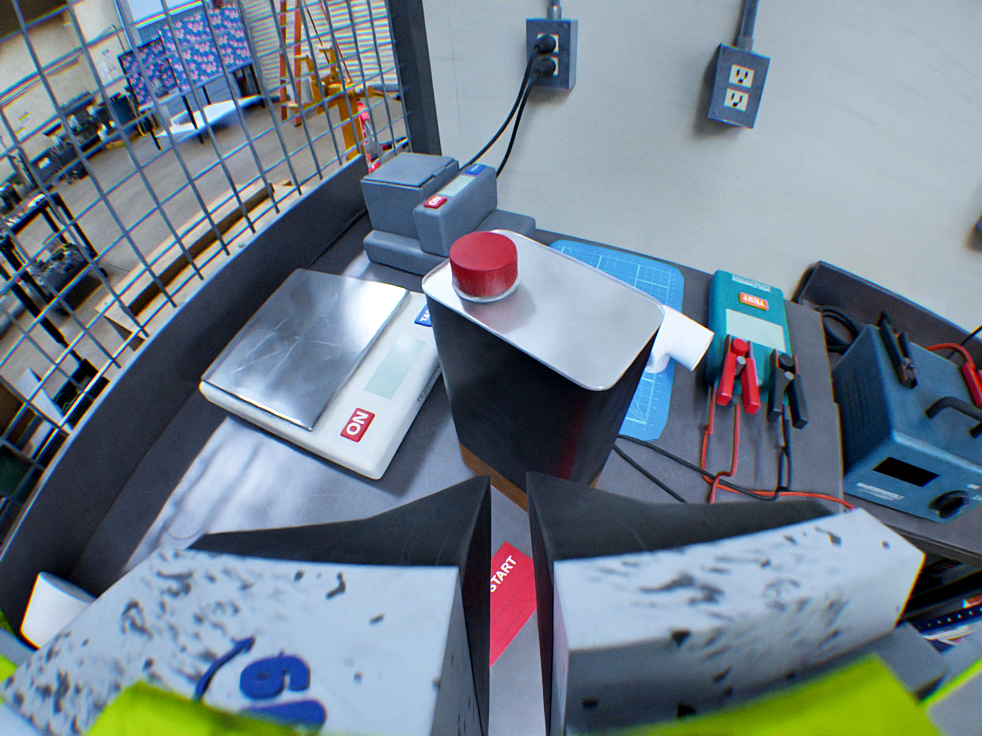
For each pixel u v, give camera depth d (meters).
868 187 0.463
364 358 0.385
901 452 0.325
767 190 0.576
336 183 0.532
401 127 3.274
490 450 0.283
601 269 0.488
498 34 0.565
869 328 0.416
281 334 0.403
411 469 0.351
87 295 2.271
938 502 0.333
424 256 0.471
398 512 0.063
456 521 0.056
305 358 0.380
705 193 0.643
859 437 0.392
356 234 0.579
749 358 0.341
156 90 3.655
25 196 5.352
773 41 0.387
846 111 0.400
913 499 0.361
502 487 0.321
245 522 0.326
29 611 0.196
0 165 4.431
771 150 0.521
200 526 0.323
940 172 0.358
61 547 0.273
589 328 0.178
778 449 0.332
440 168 0.444
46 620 0.200
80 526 0.296
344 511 0.331
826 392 0.363
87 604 0.240
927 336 0.537
